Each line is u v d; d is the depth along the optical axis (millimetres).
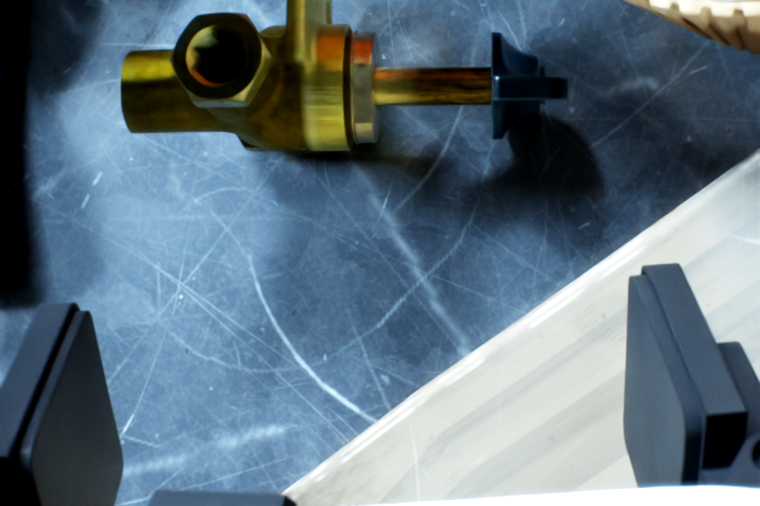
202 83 262
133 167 349
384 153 320
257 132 287
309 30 278
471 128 311
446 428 217
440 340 312
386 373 317
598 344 207
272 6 334
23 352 158
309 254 327
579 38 301
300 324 327
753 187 198
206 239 339
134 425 346
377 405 318
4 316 365
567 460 208
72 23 360
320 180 326
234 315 335
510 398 212
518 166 306
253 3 336
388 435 224
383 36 321
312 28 283
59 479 150
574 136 301
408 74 288
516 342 212
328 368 323
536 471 210
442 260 312
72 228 357
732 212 199
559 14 303
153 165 346
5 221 367
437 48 315
